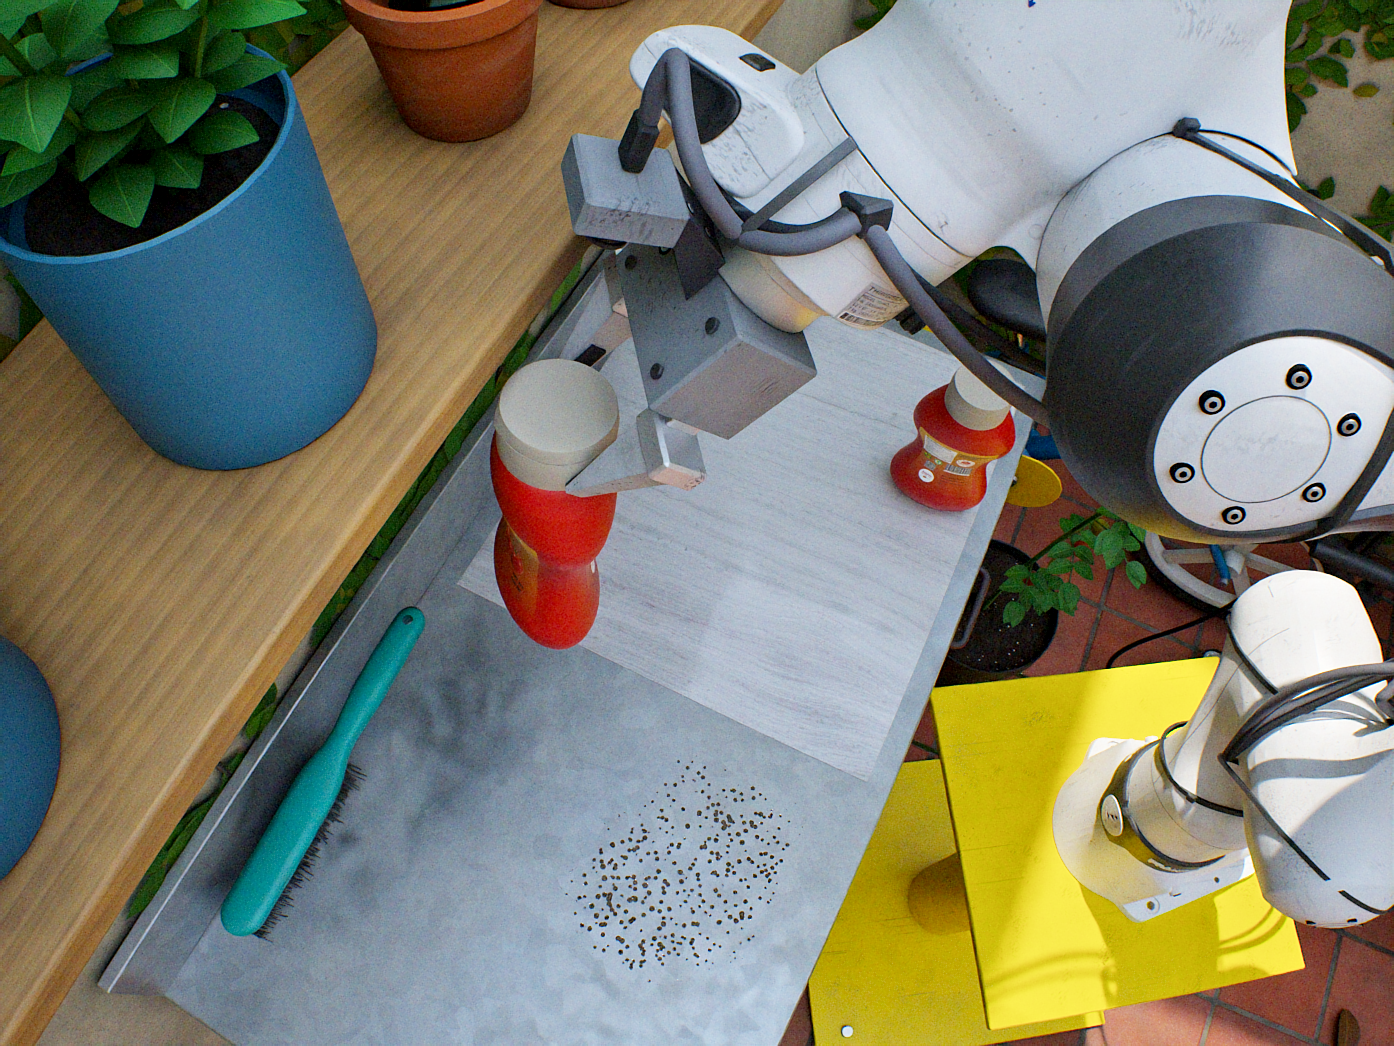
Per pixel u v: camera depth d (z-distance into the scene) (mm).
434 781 781
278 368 311
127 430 352
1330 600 620
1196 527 251
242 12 211
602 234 310
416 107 410
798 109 305
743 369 350
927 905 1392
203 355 287
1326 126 1223
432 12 357
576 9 482
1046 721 968
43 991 259
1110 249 249
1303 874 552
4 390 360
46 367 366
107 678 305
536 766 790
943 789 1583
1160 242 230
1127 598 1771
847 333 1013
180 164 251
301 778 720
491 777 784
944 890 1305
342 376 343
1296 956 851
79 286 251
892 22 290
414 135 432
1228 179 250
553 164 424
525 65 411
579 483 410
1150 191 261
